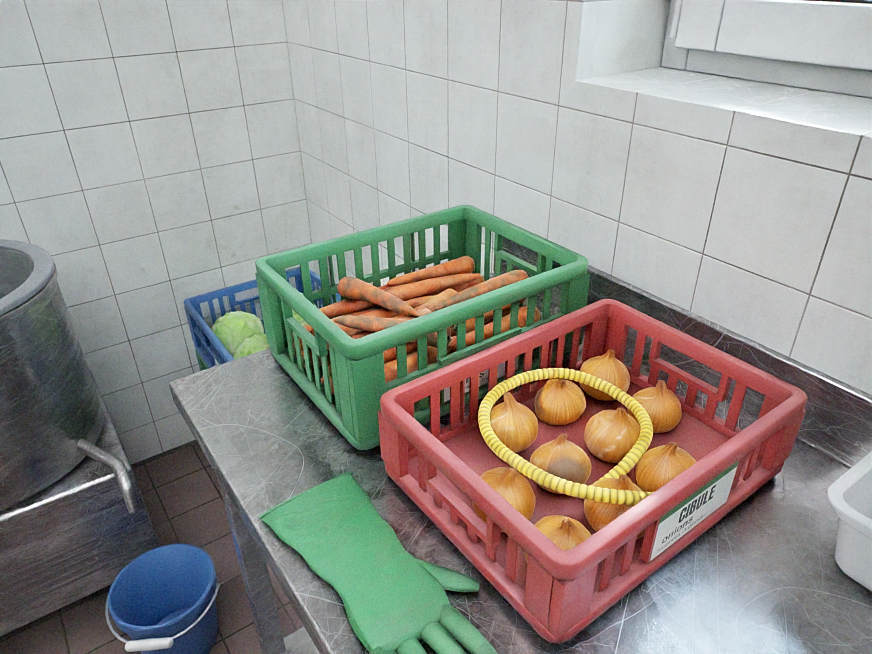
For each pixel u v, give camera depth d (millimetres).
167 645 1333
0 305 1196
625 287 999
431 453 653
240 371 983
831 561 669
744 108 809
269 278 885
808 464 794
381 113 1487
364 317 870
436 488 675
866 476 648
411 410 754
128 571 1472
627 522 563
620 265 1028
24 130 1514
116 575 1530
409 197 1501
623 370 871
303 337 848
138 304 1845
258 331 1876
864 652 583
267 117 1837
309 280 988
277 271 949
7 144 1506
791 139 750
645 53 1053
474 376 799
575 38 962
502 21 1076
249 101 1789
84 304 1758
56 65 1497
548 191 1111
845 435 780
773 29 896
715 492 666
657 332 858
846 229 731
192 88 1689
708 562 670
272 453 822
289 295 836
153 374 1963
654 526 607
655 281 979
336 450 826
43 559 1401
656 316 965
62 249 1668
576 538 616
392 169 1524
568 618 565
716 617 615
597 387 842
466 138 1254
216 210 1864
